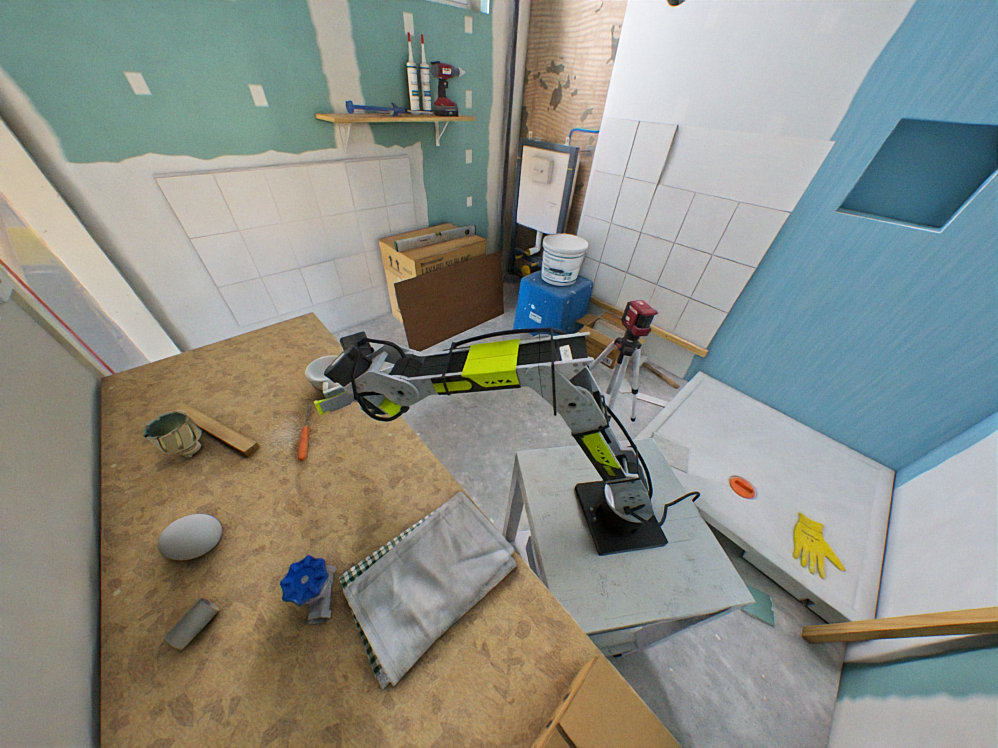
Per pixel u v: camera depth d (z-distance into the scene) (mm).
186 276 1572
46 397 588
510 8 1916
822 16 1119
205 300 1671
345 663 418
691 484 1383
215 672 406
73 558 467
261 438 669
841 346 1435
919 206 1195
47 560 429
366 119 1532
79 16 1056
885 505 1340
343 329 2289
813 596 1094
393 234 2160
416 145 1973
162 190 1368
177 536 467
